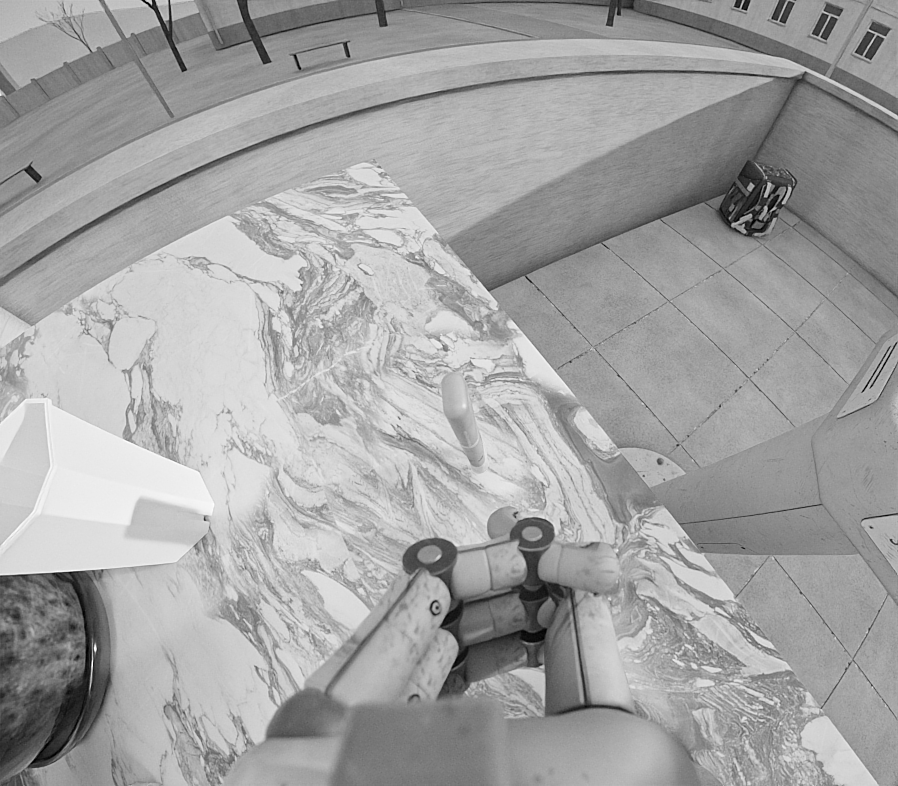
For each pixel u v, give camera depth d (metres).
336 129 0.655
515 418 0.291
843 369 1.290
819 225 1.854
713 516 0.445
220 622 0.190
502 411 0.293
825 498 0.201
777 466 0.333
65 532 0.114
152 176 0.465
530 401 0.300
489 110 0.834
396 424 0.282
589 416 0.295
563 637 0.069
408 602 0.060
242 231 0.414
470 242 1.219
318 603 0.207
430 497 0.253
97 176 0.436
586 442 0.283
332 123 0.639
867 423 0.179
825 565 0.878
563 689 0.056
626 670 0.197
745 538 0.390
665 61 0.948
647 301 1.406
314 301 0.348
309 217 0.428
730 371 1.245
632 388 1.184
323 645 0.193
